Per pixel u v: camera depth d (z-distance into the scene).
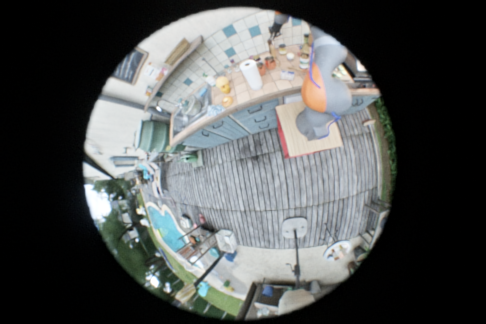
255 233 1.556
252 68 0.389
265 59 0.469
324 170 1.080
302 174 1.234
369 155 0.668
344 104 0.183
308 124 0.463
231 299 2.108
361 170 0.759
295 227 1.179
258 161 1.522
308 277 0.947
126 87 0.390
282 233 1.301
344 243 0.508
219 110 0.717
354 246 0.623
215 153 1.885
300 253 1.153
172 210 2.970
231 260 1.594
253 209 1.572
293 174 1.293
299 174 1.253
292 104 0.610
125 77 0.290
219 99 0.743
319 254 0.971
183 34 0.240
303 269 1.054
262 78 0.569
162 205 3.505
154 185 3.038
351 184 0.851
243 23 0.240
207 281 2.743
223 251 1.865
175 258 4.379
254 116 0.926
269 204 1.452
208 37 0.327
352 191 0.833
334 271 0.683
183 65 0.528
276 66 0.507
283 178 1.359
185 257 1.198
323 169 1.087
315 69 0.176
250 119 0.983
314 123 0.414
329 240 0.930
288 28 0.238
